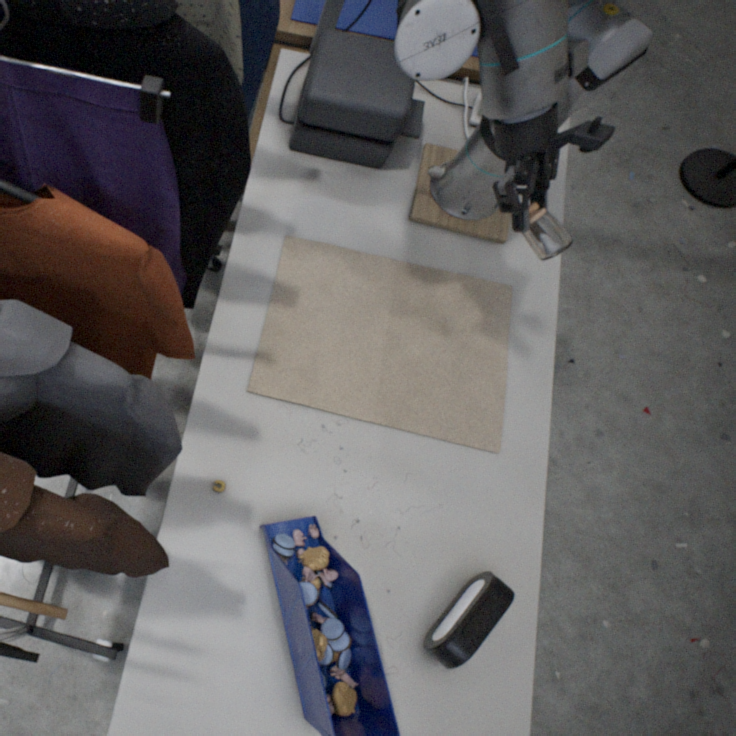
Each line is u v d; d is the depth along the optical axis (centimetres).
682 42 264.7
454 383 120.0
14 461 54.9
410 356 121.8
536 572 109.6
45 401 67.3
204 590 108.4
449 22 74.9
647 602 194.4
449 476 114.9
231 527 111.8
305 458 115.8
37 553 107.8
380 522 112.2
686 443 210.3
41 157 77.5
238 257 128.8
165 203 80.5
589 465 207.8
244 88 111.6
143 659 105.0
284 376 120.3
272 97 141.7
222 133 83.6
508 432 117.5
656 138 249.2
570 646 190.3
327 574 101.3
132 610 193.0
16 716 183.7
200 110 80.6
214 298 226.3
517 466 115.5
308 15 148.7
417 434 117.3
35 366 55.7
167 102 79.9
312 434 117.2
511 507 113.1
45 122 71.9
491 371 120.9
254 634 106.3
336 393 119.2
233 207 98.0
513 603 108.0
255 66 106.4
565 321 224.1
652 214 238.2
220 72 74.6
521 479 114.7
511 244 130.1
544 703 185.4
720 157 243.8
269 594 108.3
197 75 75.2
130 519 61.6
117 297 73.4
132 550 61.6
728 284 229.0
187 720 102.1
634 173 243.9
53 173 80.2
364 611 92.2
